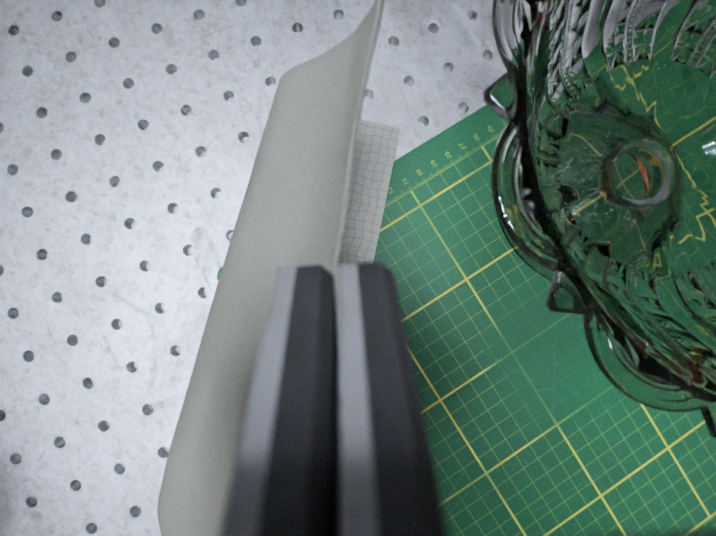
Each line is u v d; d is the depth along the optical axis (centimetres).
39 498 30.6
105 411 31.1
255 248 22.9
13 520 30.5
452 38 33.5
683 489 33.2
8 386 30.7
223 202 32.0
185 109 32.7
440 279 32.6
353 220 32.2
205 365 24.3
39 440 30.8
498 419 32.5
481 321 32.7
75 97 31.6
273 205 22.4
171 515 23.4
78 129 31.6
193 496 21.5
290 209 20.4
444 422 32.3
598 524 32.7
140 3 32.1
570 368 33.0
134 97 31.9
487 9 33.7
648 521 33.0
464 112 34.2
